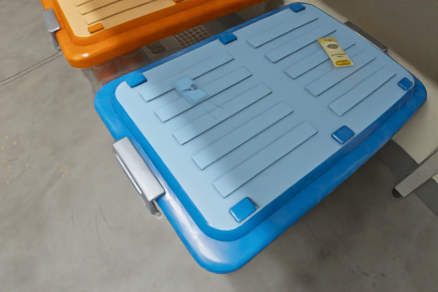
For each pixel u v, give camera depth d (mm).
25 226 620
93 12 577
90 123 797
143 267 590
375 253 615
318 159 389
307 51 519
